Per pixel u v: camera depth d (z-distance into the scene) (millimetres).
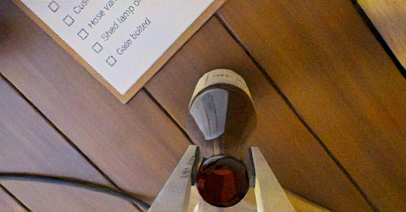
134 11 347
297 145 392
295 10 347
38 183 420
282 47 359
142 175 411
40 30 362
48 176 417
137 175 412
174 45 358
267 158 399
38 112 393
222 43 360
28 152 408
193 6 344
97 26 353
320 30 352
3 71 378
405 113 376
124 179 414
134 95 381
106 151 403
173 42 357
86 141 400
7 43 368
